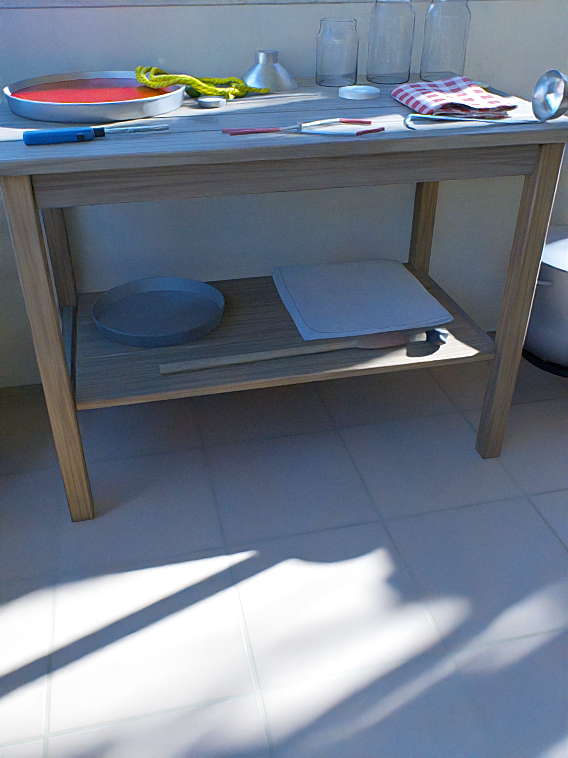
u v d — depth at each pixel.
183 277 1.857
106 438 1.714
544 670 1.179
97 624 1.254
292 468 1.620
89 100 1.317
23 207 1.115
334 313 1.651
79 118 1.241
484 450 1.635
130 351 1.510
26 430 1.740
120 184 1.143
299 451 1.673
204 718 1.105
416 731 1.088
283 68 1.531
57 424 1.336
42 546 1.413
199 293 1.740
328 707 1.122
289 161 1.186
